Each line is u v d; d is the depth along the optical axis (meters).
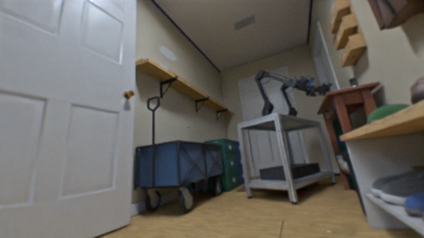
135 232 1.061
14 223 0.767
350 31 1.368
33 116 0.908
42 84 0.965
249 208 1.327
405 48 0.875
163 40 2.300
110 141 1.207
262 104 3.556
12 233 0.753
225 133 3.701
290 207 1.266
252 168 3.373
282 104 3.379
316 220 0.988
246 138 3.541
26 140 0.867
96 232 1.027
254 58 3.720
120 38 1.468
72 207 0.959
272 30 2.946
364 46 1.268
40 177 0.878
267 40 3.185
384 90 1.159
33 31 0.979
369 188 0.849
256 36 3.052
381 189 0.739
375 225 0.812
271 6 2.477
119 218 1.149
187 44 2.908
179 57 2.585
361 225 0.867
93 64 1.222
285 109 3.334
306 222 0.972
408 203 0.519
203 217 1.214
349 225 0.882
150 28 2.105
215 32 2.867
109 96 1.266
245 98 3.739
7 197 0.771
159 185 1.360
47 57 1.010
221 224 1.053
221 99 3.898
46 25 1.041
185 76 2.633
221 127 3.560
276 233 0.869
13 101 0.857
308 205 1.278
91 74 1.195
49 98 0.977
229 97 3.916
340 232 0.817
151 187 1.466
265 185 1.519
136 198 1.481
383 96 1.187
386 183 0.735
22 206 0.804
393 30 0.936
